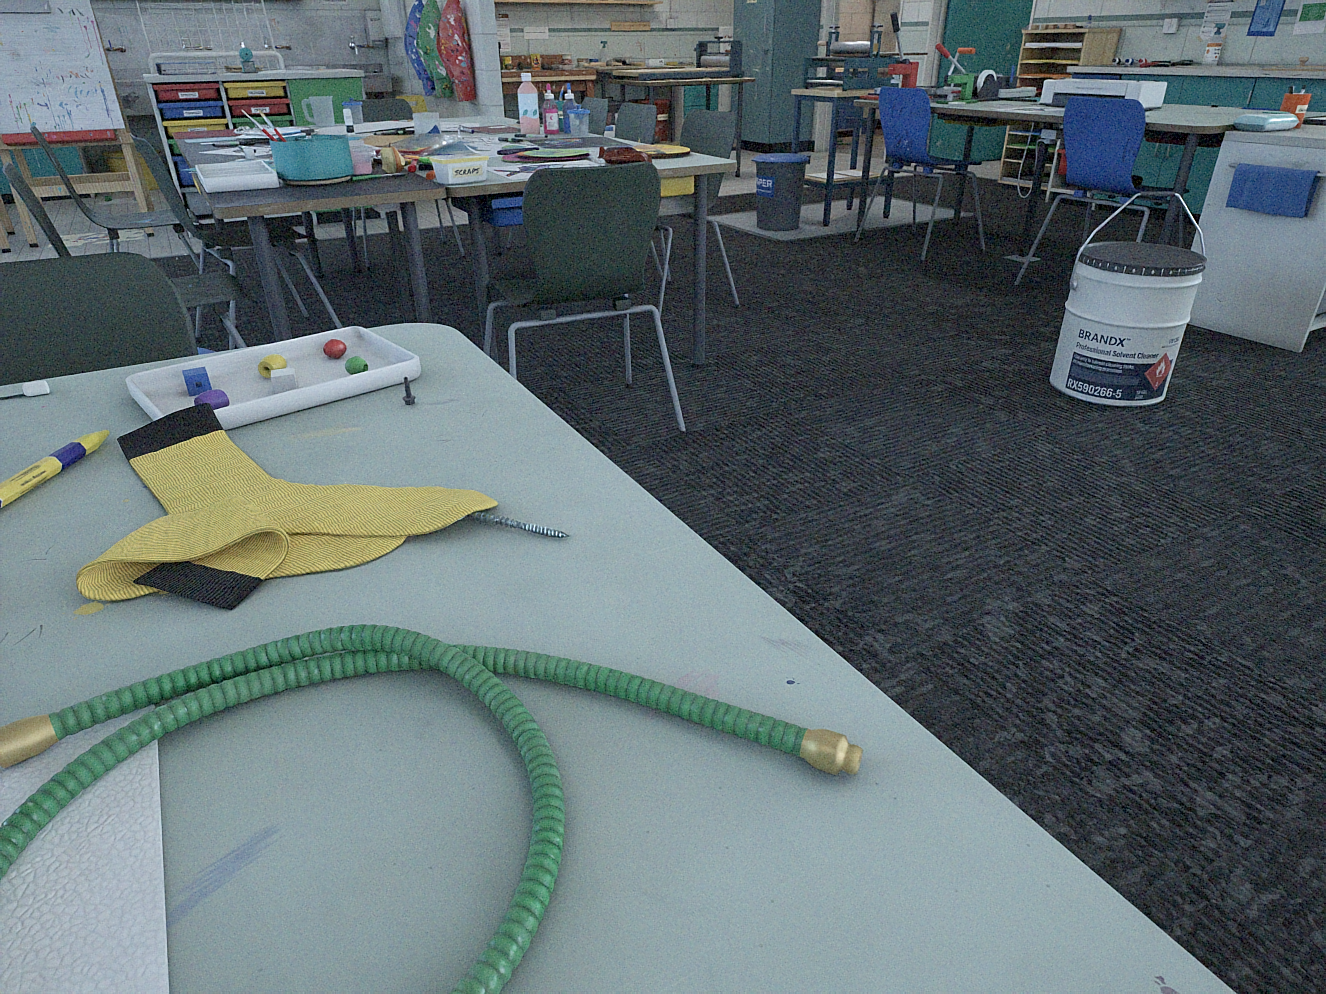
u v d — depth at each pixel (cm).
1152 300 225.5
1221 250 293.3
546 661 39.4
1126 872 106.8
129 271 90.9
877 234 456.1
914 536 179.4
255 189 203.7
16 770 34.9
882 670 141.4
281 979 27.3
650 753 35.8
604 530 52.2
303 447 63.4
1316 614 153.8
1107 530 180.7
